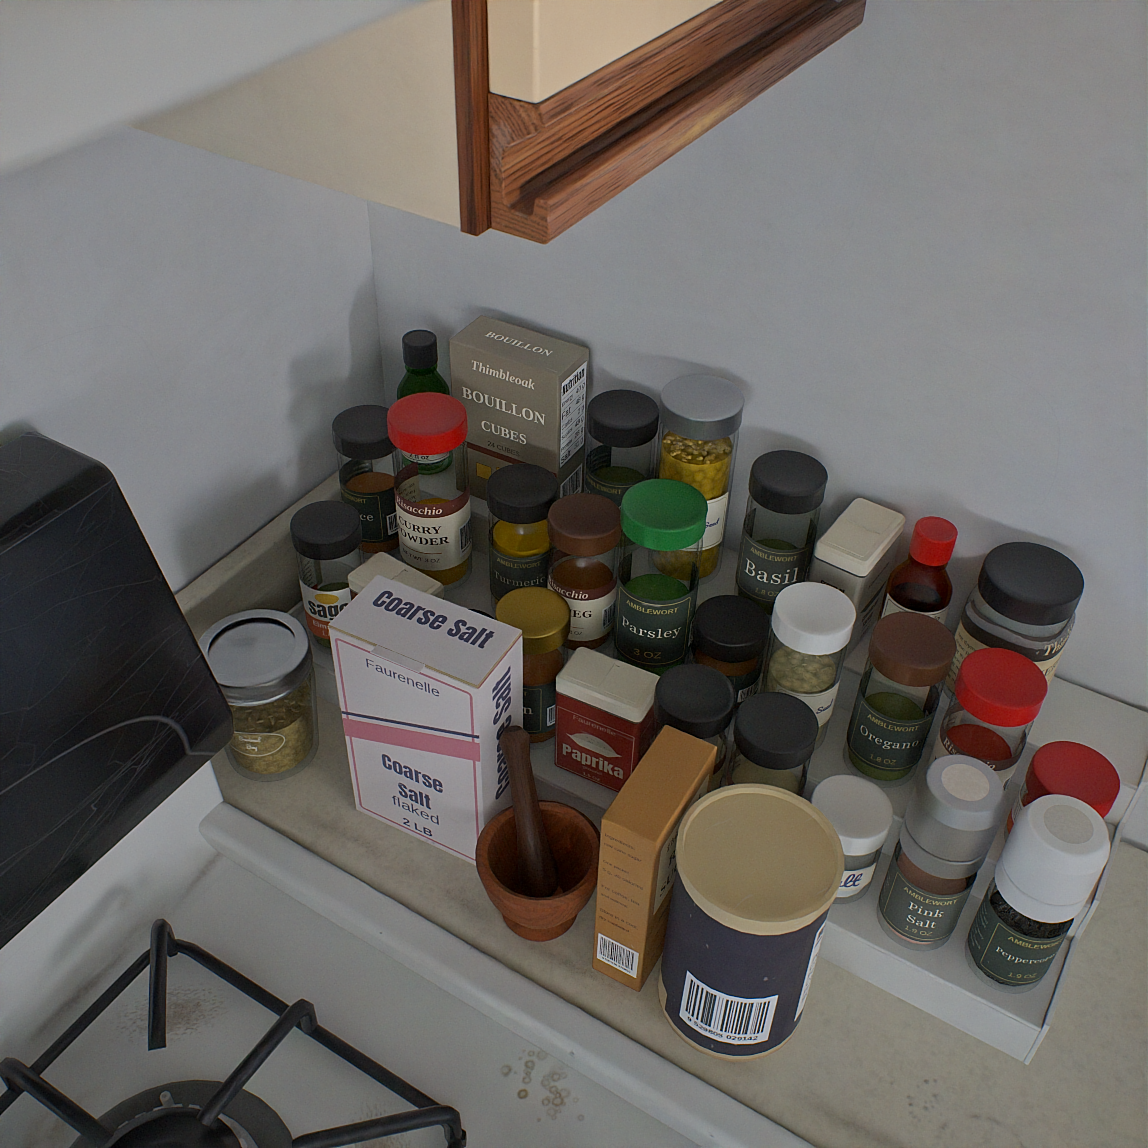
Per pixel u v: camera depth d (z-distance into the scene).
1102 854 0.590
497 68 0.375
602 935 0.685
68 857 0.626
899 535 0.737
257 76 0.422
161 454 0.756
